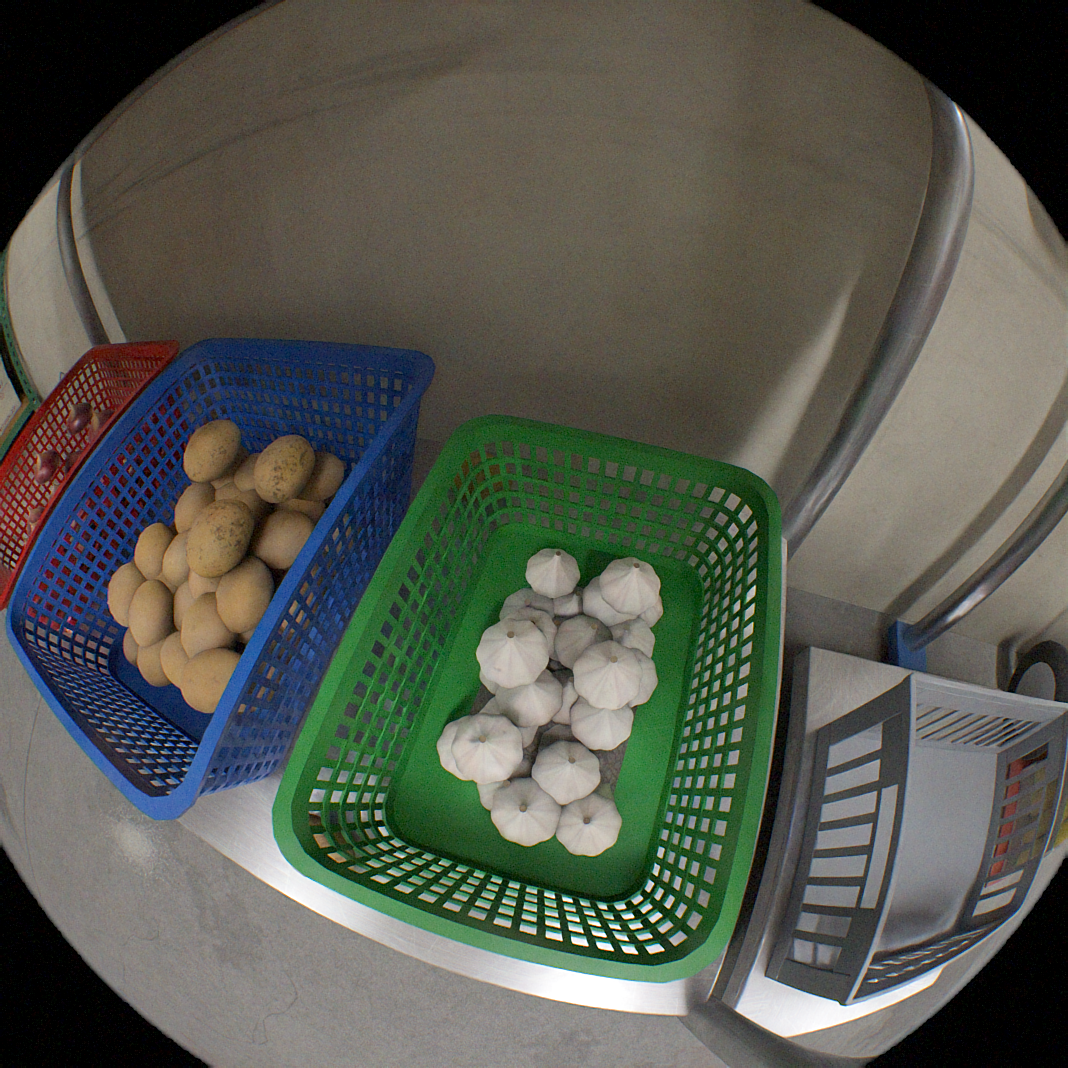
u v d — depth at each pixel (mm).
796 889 368
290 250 434
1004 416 314
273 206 384
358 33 199
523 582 454
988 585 395
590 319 431
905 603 599
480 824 335
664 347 431
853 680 506
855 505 500
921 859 359
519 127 287
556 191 332
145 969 277
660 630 426
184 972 314
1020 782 424
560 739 350
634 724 380
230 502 347
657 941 221
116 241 422
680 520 498
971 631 590
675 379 457
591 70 229
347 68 239
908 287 236
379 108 282
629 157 289
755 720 269
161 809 190
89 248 425
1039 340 221
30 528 420
